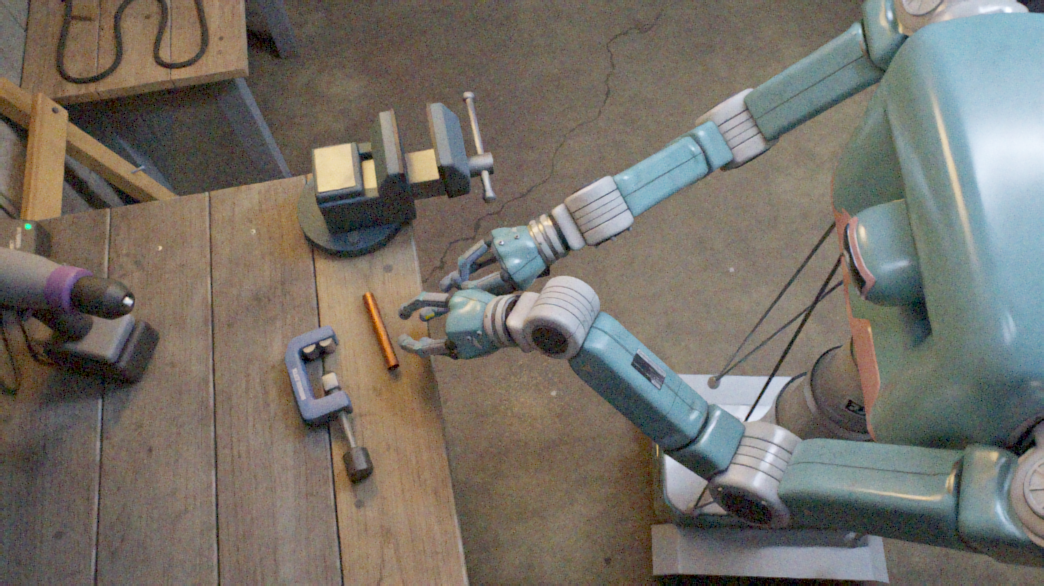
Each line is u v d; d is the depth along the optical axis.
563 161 2.223
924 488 0.705
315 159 1.011
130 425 0.970
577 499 1.810
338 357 1.005
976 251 0.665
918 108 0.756
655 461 1.711
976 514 0.656
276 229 1.090
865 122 0.885
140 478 0.941
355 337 1.016
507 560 1.754
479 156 1.051
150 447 0.958
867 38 0.917
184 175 2.225
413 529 0.910
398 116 2.303
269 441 0.958
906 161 0.771
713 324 1.996
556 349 0.825
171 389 0.990
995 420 0.657
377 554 0.898
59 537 0.913
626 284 2.050
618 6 2.478
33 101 1.400
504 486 1.826
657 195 0.994
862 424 1.179
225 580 0.889
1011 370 0.626
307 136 2.277
